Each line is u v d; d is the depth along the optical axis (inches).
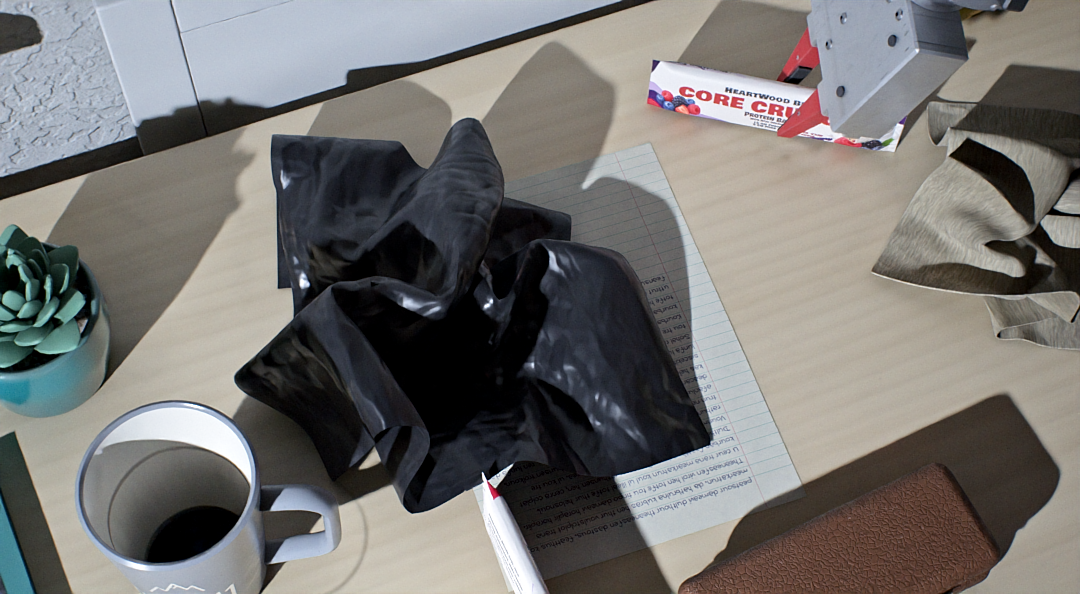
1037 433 37.03
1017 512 36.17
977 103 41.03
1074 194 38.58
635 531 35.89
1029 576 35.52
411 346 35.65
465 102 40.92
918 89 35.24
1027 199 38.34
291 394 35.67
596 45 41.73
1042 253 38.58
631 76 41.31
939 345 38.00
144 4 36.63
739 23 42.08
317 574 35.40
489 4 41.12
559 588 35.31
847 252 39.09
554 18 42.58
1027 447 36.87
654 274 38.76
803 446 36.84
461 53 42.39
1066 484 36.48
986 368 37.75
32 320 34.59
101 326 35.55
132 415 31.93
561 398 36.85
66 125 40.26
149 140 40.71
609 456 36.12
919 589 33.79
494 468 34.90
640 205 39.61
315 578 35.36
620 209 39.55
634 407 36.32
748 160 40.22
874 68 35.26
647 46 41.73
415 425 33.31
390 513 36.04
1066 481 36.51
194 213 39.42
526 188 39.80
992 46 41.82
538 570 33.91
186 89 39.60
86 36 37.89
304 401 35.68
